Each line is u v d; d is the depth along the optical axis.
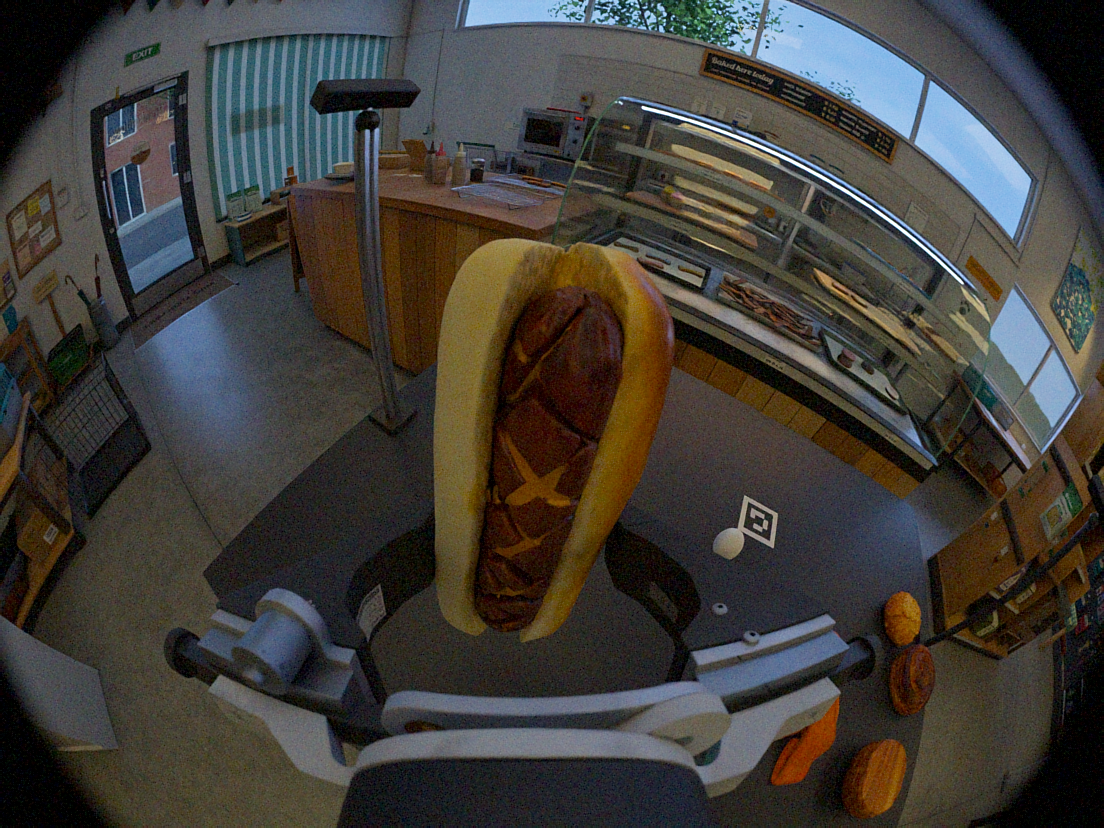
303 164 2.576
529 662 0.348
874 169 1.604
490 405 0.087
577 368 0.074
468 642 0.353
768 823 0.184
